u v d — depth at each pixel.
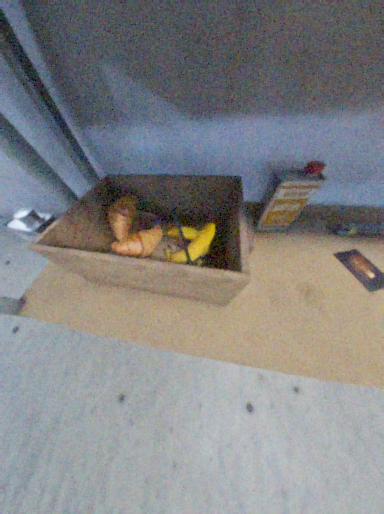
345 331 0.256
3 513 0.260
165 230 0.443
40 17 0.264
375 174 0.421
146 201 0.418
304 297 0.300
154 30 0.268
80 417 0.357
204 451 0.310
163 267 0.179
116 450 0.319
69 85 0.358
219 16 0.244
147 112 0.389
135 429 0.339
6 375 0.421
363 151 0.379
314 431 0.314
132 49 0.294
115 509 0.265
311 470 0.279
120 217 0.367
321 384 0.363
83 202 0.306
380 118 0.318
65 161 0.558
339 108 0.319
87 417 0.357
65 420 0.354
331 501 0.251
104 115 0.408
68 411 0.365
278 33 0.249
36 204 0.833
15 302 0.319
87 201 0.316
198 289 0.226
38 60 0.321
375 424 0.308
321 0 0.211
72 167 0.578
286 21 0.236
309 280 0.322
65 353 0.451
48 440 0.332
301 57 0.268
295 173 0.316
